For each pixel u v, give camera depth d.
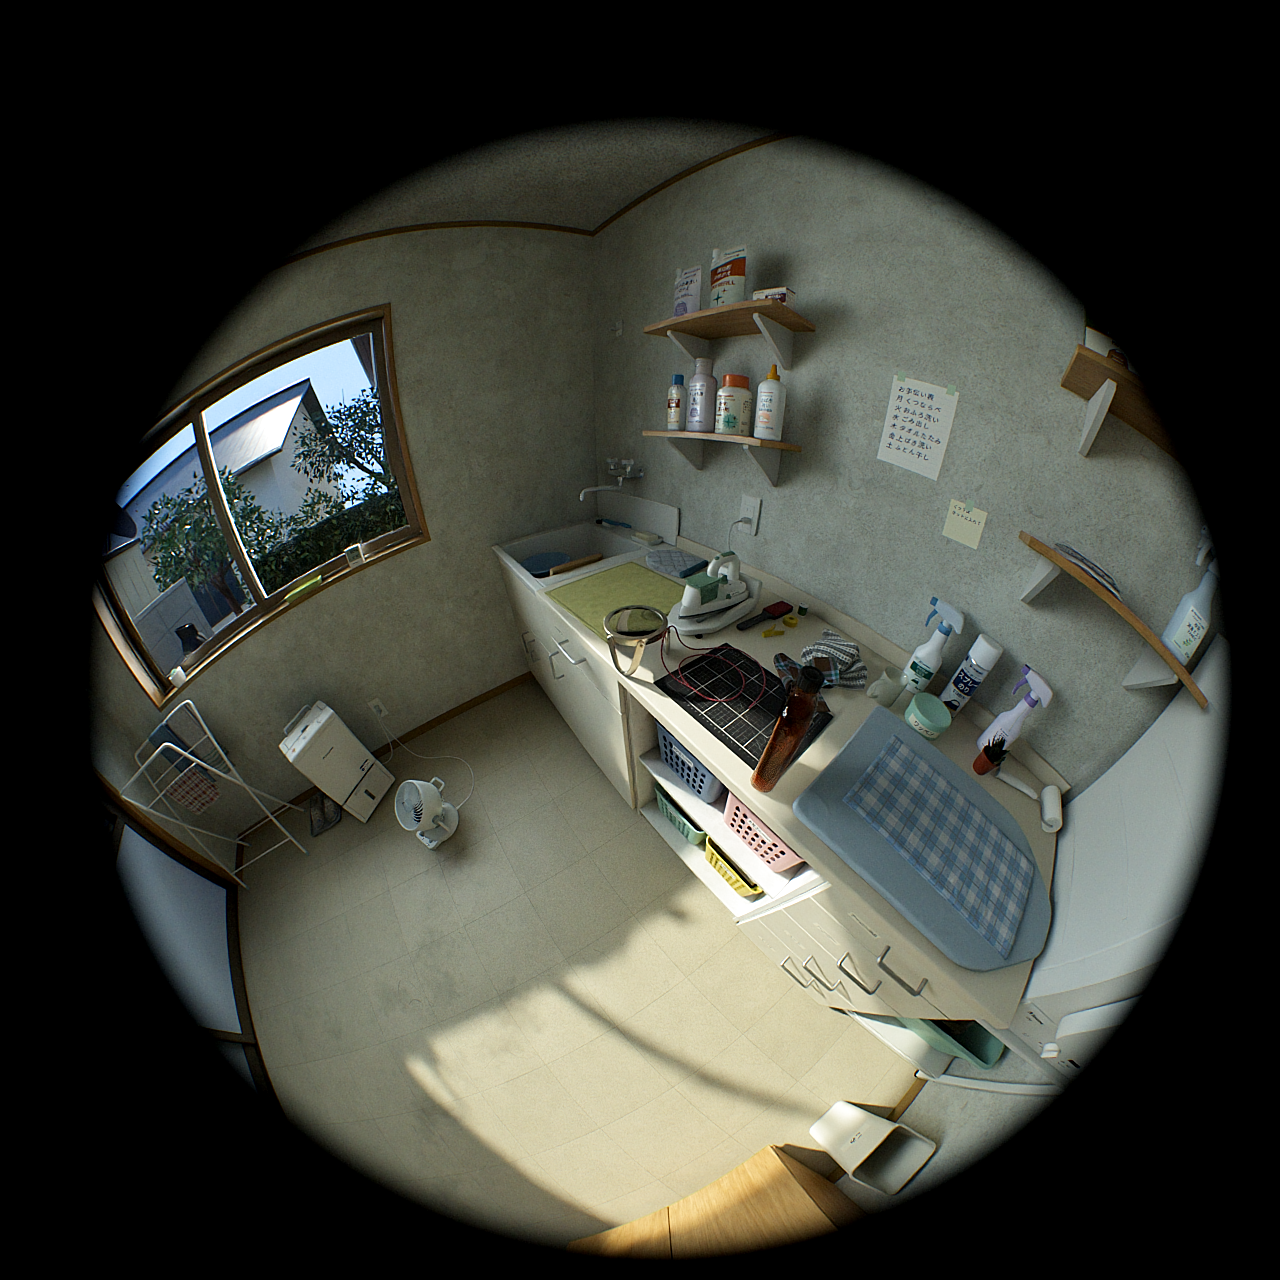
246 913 0.527
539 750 1.521
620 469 1.149
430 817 1.013
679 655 0.713
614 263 0.567
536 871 1.098
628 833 1.239
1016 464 0.278
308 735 0.824
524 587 1.128
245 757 0.764
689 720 0.581
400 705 1.378
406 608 1.169
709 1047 0.638
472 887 1.014
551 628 1.034
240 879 0.622
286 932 0.590
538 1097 0.457
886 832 0.381
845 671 0.676
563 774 1.430
